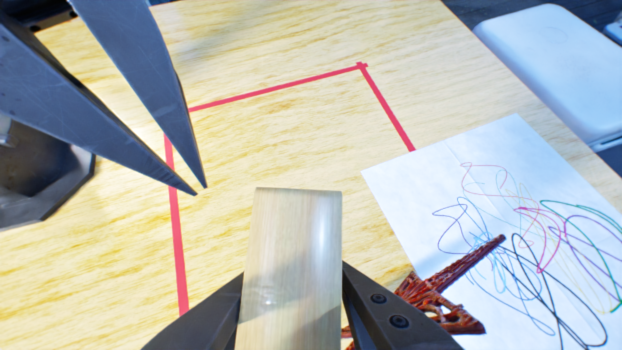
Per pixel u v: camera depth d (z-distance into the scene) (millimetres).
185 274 300
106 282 298
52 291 295
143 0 76
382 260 301
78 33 518
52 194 342
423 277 291
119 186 356
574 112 451
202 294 289
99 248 317
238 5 551
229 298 91
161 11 547
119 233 325
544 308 275
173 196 346
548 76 492
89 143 78
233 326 86
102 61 477
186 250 313
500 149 367
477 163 358
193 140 94
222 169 364
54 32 521
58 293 294
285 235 99
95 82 452
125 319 280
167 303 286
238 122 403
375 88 429
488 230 314
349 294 104
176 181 95
